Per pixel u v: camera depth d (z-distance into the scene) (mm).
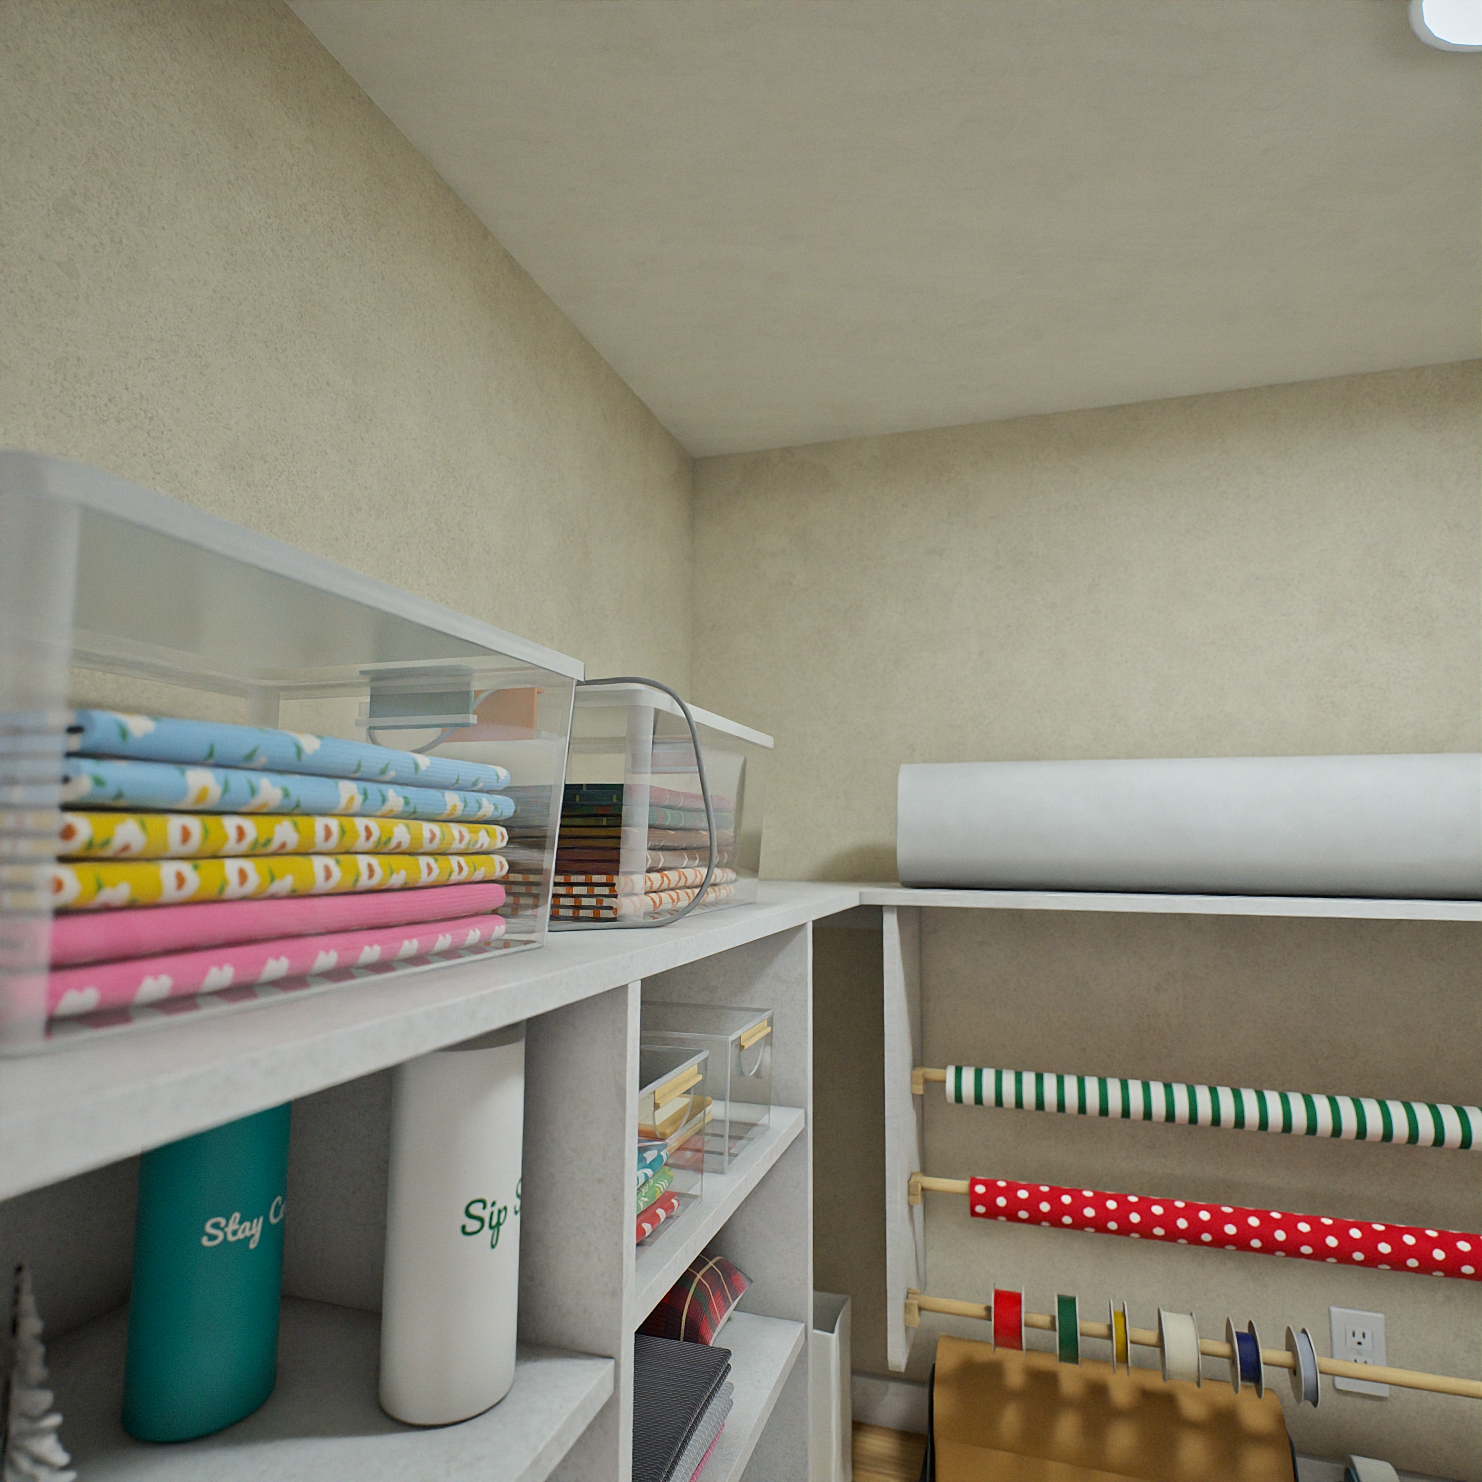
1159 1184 1449
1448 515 1424
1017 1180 1512
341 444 891
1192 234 1147
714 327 1362
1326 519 1475
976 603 1630
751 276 1239
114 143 676
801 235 1154
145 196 698
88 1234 599
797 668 1719
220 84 767
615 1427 555
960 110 955
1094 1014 1503
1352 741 1432
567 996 507
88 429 651
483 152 1018
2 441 596
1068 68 903
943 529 1662
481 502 1116
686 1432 705
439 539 1035
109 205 671
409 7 841
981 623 1624
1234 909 1191
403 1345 497
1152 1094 1325
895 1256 1283
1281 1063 1416
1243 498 1516
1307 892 1248
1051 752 1566
